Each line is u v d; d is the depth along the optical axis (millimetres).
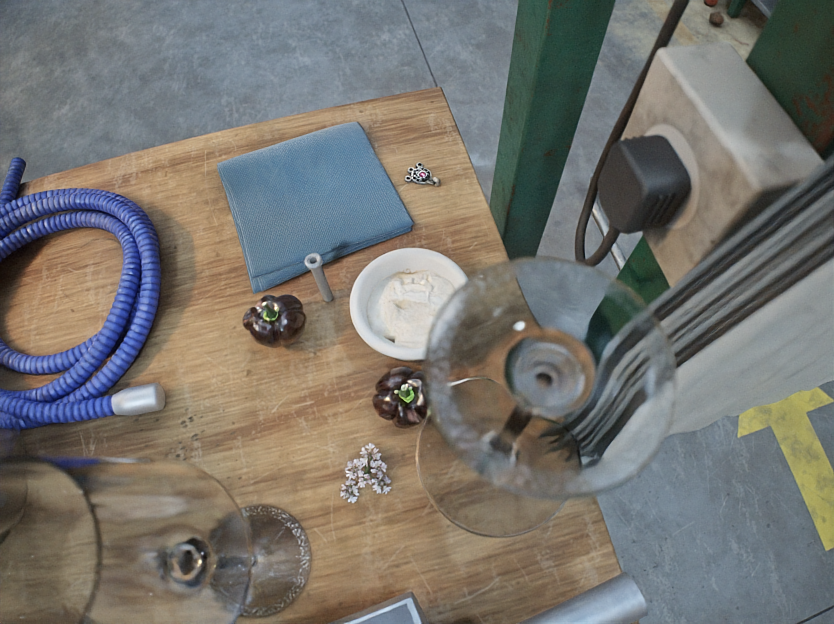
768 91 200
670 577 1012
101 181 469
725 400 255
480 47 1773
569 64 569
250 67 1750
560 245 1390
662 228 245
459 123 1601
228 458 351
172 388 374
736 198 188
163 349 389
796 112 191
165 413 366
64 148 1603
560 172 752
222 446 355
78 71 1791
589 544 322
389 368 380
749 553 1024
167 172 471
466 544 324
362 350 387
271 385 375
